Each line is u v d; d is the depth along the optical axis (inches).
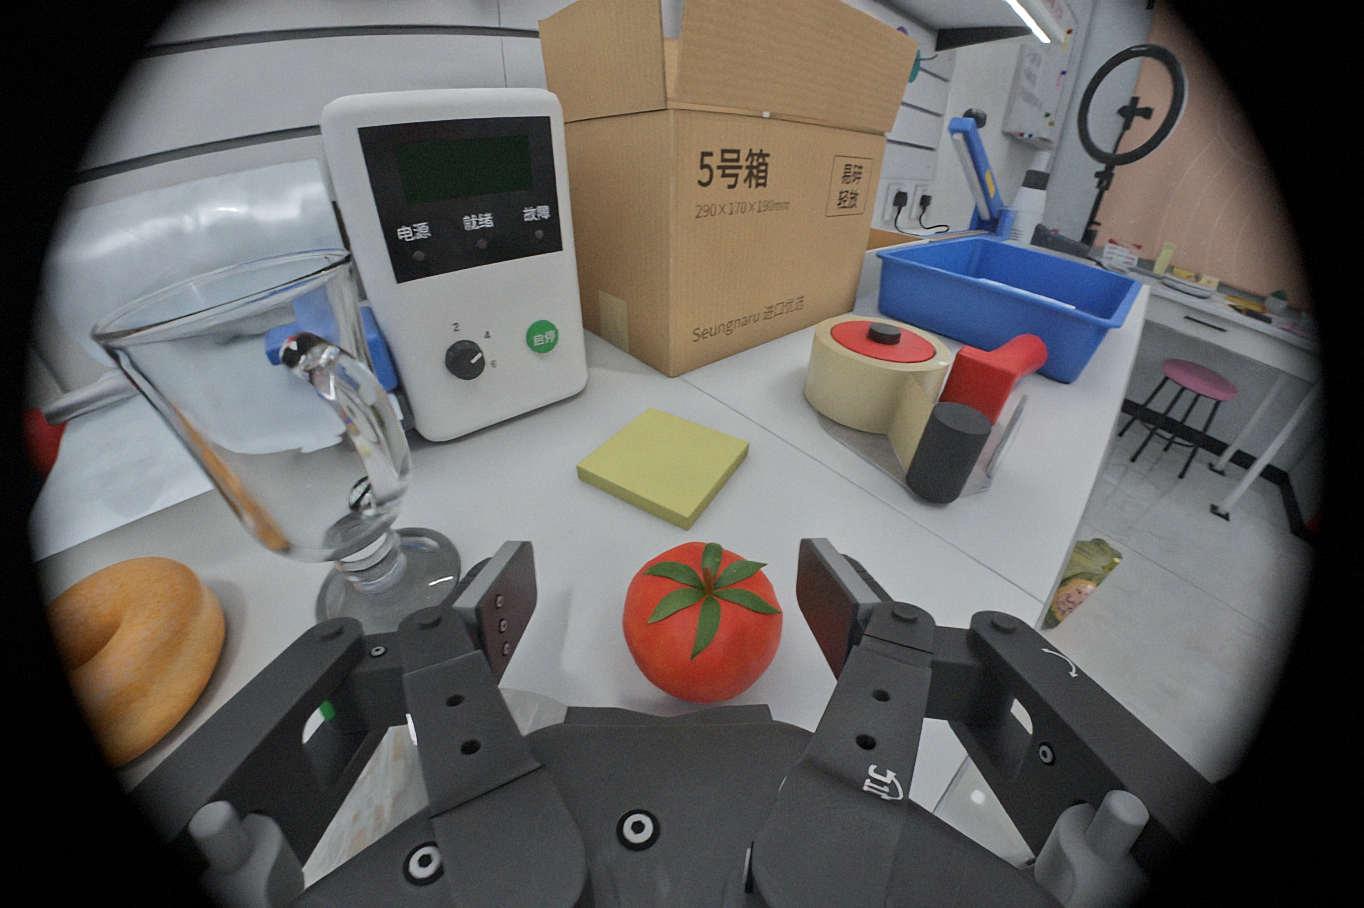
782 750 2.04
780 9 9.27
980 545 8.10
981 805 27.86
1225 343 46.24
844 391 11.00
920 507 9.05
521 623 4.28
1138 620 39.54
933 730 5.35
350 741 2.66
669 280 12.06
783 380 13.83
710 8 8.32
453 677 2.22
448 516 8.80
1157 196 59.34
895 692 2.10
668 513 8.60
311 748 2.54
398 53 13.54
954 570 7.63
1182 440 69.09
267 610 6.64
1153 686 33.30
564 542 8.30
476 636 3.33
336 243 11.02
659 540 8.37
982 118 23.20
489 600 3.50
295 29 11.23
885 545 8.20
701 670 4.93
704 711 2.37
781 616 5.65
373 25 12.61
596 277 15.21
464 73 15.29
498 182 8.43
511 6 14.94
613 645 6.57
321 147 13.53
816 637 4.18
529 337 10.46
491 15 14.71
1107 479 60.02
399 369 9.30
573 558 7.98
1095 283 20.18
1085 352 13.04
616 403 12.60
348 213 7.32
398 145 6.97
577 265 16.01
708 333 13.97
